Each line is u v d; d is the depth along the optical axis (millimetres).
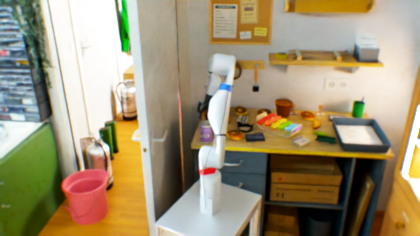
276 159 2363
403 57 2321
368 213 2259
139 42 1572
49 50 2603
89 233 2692
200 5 2355
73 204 2704
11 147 2416
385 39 2291
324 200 2245
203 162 1612
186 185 2922
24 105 2637
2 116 2762
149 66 1746
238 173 2179
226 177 2202
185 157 2817
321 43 2352
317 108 2534
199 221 1681
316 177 2169
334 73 2420
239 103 2595
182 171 2875
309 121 2371
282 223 2421
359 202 2294
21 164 2449
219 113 1615
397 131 2525
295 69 2443
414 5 2191
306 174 2162
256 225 1890
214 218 1699
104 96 4139
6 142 2420
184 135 2739
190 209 1759
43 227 2746
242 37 2391
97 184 2934
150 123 1797
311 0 2132
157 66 1913
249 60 2445
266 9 2301
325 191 2219
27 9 2361
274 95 2536
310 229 2380
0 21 2457
